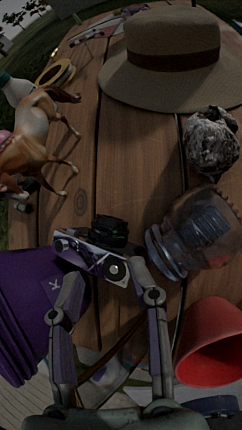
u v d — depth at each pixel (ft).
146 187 0.645
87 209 0.741
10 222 0.996
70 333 0.194
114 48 0.753
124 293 0.661
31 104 0.398
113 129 0.710
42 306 0.393
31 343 0.280
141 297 0.217
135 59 0.539
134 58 0.536
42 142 0.498
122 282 0.427
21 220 0.937
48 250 0.673
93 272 0.462
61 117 0.603
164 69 0.521
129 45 0.459
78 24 1.017
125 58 0.659
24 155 0.423
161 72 0.546
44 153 0.500
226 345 0.374
